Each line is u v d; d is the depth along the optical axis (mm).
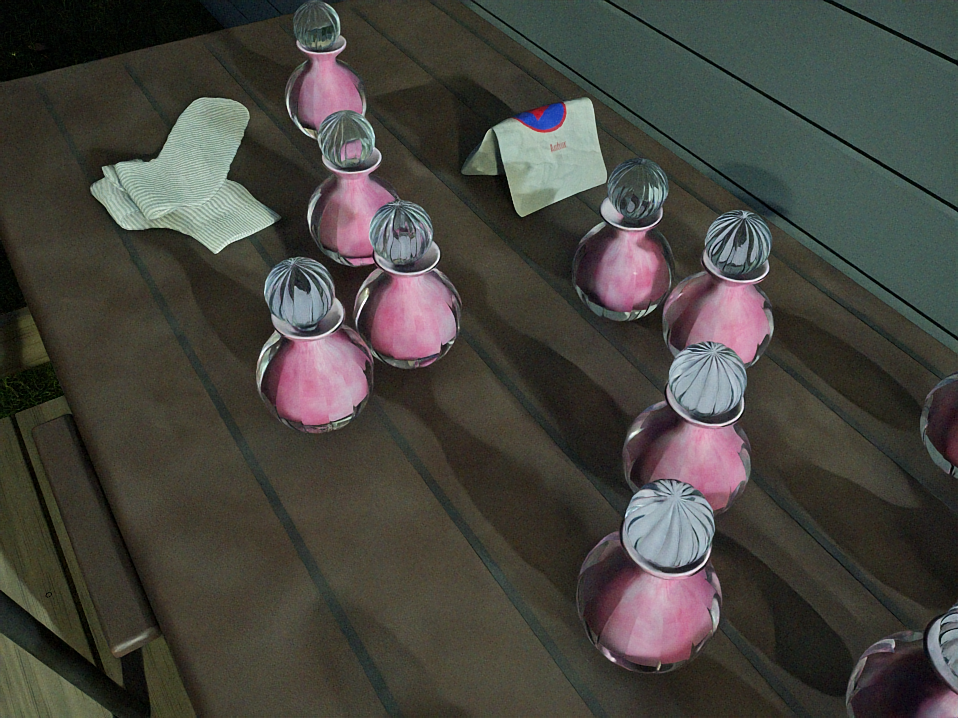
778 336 667
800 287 707
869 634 497
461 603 507
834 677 479
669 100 936
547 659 484
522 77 941
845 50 732
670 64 914
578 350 653
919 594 515
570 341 659
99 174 802
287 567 521
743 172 883
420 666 480
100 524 573
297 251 729
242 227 741
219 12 2231
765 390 628
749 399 621
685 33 880
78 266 711
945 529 547
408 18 1036
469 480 568
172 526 540
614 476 572
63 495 589
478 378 631
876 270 789
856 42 720
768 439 596
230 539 534
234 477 567
